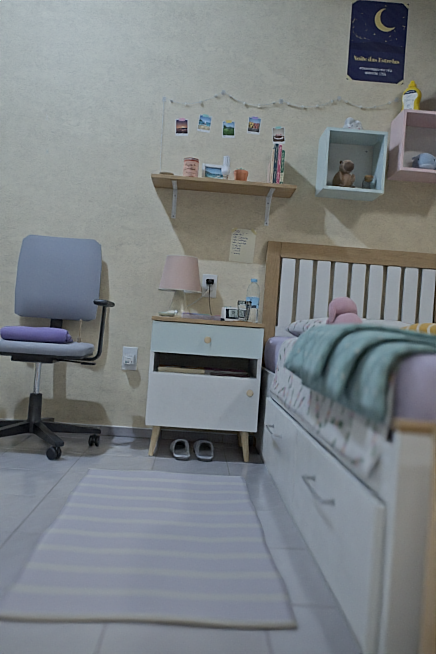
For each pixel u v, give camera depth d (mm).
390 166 2867
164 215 2868
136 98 2864
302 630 1110
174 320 2439
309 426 1490
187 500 1866
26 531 1515
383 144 2735
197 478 2130
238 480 2144
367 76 2903
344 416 1223
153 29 2867
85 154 2855
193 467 2333
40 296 2745
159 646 1019
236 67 2881
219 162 2878
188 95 2873
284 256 2852
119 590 1205
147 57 2866
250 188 2746
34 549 1378
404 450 894
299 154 2892
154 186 2845
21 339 2344
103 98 2858
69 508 1692
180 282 2636
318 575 1370
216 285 2870
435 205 2915
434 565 806
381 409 963
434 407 929
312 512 1376
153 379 2440
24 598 1136
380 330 1238
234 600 1193
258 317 2884
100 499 1802
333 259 2861
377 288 2873
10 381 2841
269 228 2886
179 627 1089
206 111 2876
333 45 2898
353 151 2896
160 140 2868
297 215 2891
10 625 1053
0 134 2841
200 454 2507
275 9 2888
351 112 2901
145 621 1094
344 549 1087
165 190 2868
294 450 1661
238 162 2881
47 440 2338
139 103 2864
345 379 1087
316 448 1382
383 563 928
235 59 2881
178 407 2443
